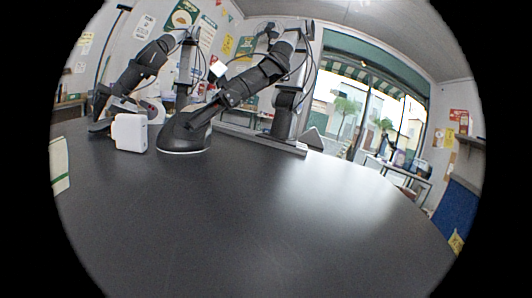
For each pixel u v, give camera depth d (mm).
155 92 1021
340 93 1804
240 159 244
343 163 406
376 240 88
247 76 230
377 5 527
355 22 1155
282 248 84
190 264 51
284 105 383
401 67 1249
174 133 186
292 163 290
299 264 70
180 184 125
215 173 172
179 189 117
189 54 379
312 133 1523
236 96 186
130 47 479
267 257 74
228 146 303
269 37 1675
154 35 650
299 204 147
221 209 112
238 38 1962
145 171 119
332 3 957
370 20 911
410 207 154
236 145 326
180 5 639
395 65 1295
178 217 84
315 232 105
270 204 138
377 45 1290
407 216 124
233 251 73
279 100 390
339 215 134
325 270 63
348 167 369
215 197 126
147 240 50
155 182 110
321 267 67
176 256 52
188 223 83
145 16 388
